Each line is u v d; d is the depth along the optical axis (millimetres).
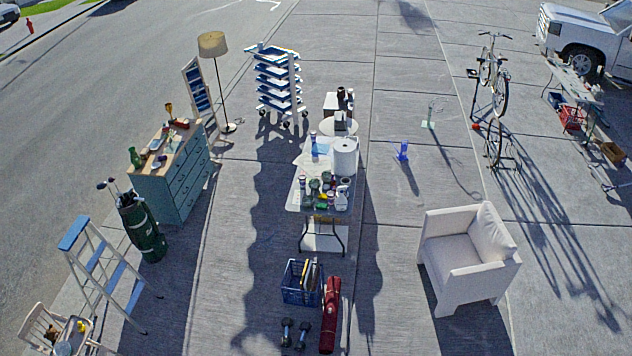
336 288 3483
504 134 5520
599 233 3850
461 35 9014
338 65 7591
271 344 3186
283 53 5547
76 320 2514
